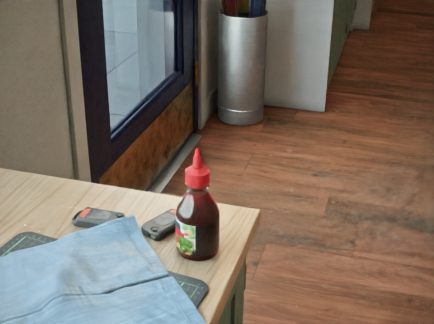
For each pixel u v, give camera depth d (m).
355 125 2.693
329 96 2.988
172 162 2.362
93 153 1.693
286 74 2.790
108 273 0.820
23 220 0.941
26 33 1.306
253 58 2.547
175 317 0.747
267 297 1.685
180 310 0.758
